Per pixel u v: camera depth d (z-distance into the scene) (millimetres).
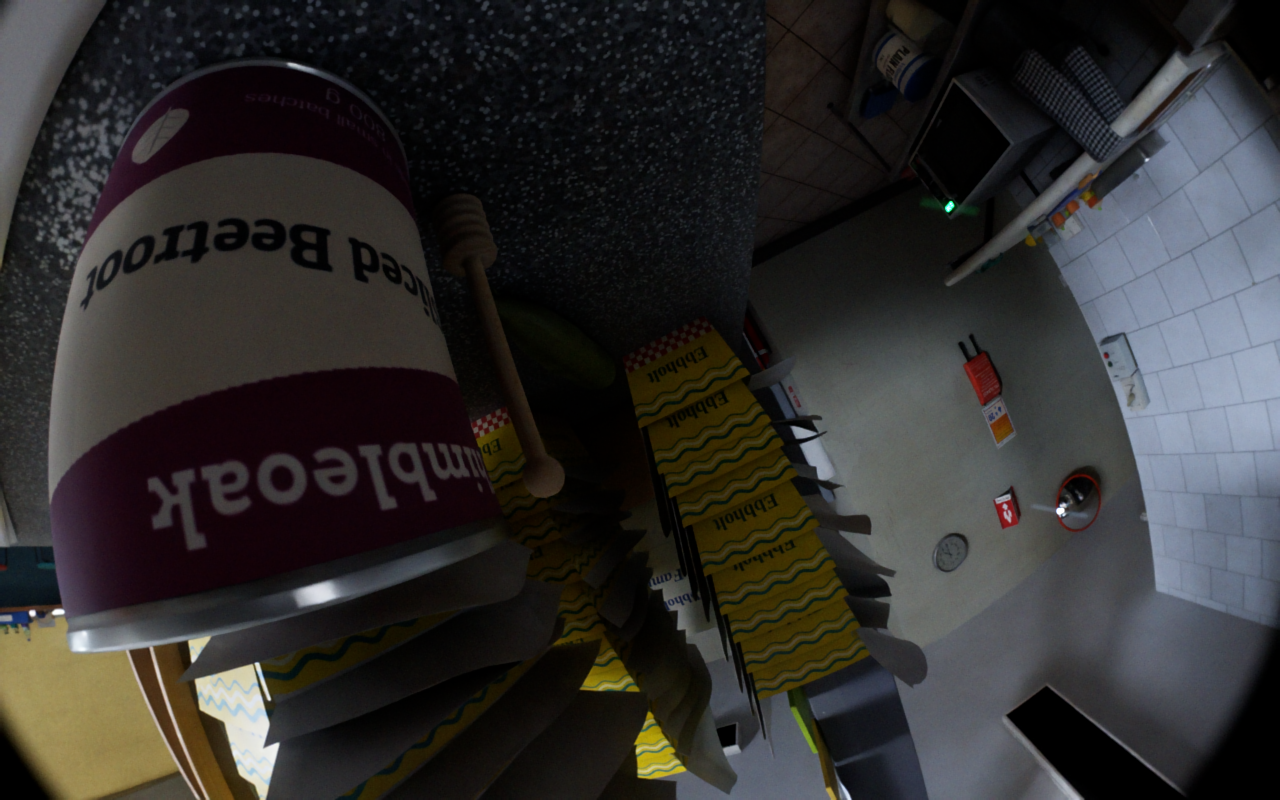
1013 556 1755
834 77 1258
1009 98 681
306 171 57
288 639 94
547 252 197
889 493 2122
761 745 1860
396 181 87
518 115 116
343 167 66
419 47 80
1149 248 639
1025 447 1873
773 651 311
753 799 1390
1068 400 1800
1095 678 649
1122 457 1536
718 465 361
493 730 158
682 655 457
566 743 190
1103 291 948
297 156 56
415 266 82
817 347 2408
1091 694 601
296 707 87
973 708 1092
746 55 123
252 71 54
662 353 405
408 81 87
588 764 172
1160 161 458
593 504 441
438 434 63
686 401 381
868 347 2317
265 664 92
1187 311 523
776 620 316
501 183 142
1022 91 512
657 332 391
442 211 135
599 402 577
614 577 426
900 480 2116
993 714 963
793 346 2451
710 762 331
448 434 66
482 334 245
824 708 575
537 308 214
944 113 858
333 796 65
